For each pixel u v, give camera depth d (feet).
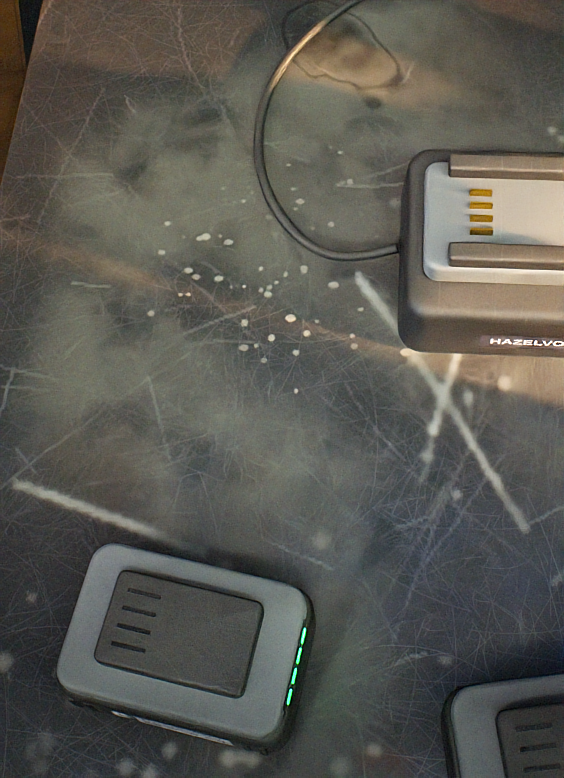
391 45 2.621
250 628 1.821
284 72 2.593
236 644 1.810
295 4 2.690
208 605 1.841
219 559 2.061
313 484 2.123
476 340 2.180
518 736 1.730
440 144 2.483
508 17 2.649
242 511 2.103
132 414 2.203
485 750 1.755
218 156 2.488
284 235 2.385
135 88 2.586
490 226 2.149
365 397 2.203
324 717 1.925
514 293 2.136
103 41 2.656
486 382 2.209
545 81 2.555
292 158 2.479
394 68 2.588
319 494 2.113
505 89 2.549
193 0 2.707
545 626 1.985
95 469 2.152
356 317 2.287
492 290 2.140
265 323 2.288
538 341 2.156
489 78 2.565
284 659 1.830
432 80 2.568
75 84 2.598
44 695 1.958
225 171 2.468
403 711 1.926
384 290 2.314
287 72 2.593
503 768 1.742
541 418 2.170
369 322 2.281
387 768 1.884
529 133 2.489
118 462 2.157
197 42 2.645
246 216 2.411
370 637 1.986
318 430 2.174
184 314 2.304
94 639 1.856
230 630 1.821
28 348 2.279
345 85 2.570
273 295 2.318
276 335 2.274
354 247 2.365
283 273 2.342
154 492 2.126
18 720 1.940
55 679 1.970
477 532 2.068
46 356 2.269
